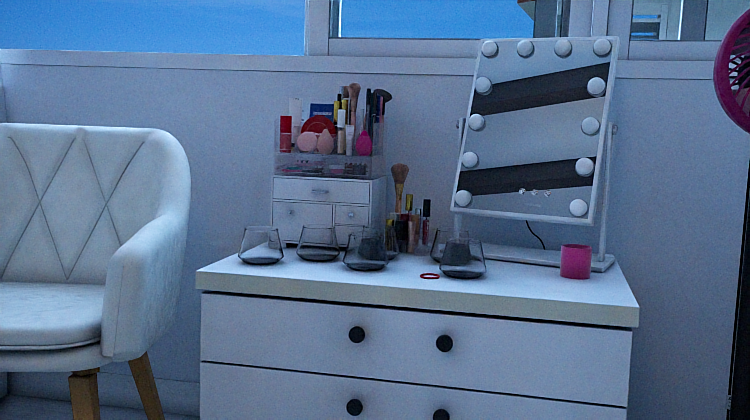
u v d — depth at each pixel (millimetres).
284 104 2015
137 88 2101
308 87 1996
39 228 1756
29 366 1321
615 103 1836
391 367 1441
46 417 2126
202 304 1512
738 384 1537
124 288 1334
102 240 1754
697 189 1818
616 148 1847
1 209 1750
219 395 1525
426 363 1425
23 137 1784
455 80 1912
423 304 1407
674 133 1815
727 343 1842
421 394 1434
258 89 2026
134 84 2102
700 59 1798
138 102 2105
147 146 1771
